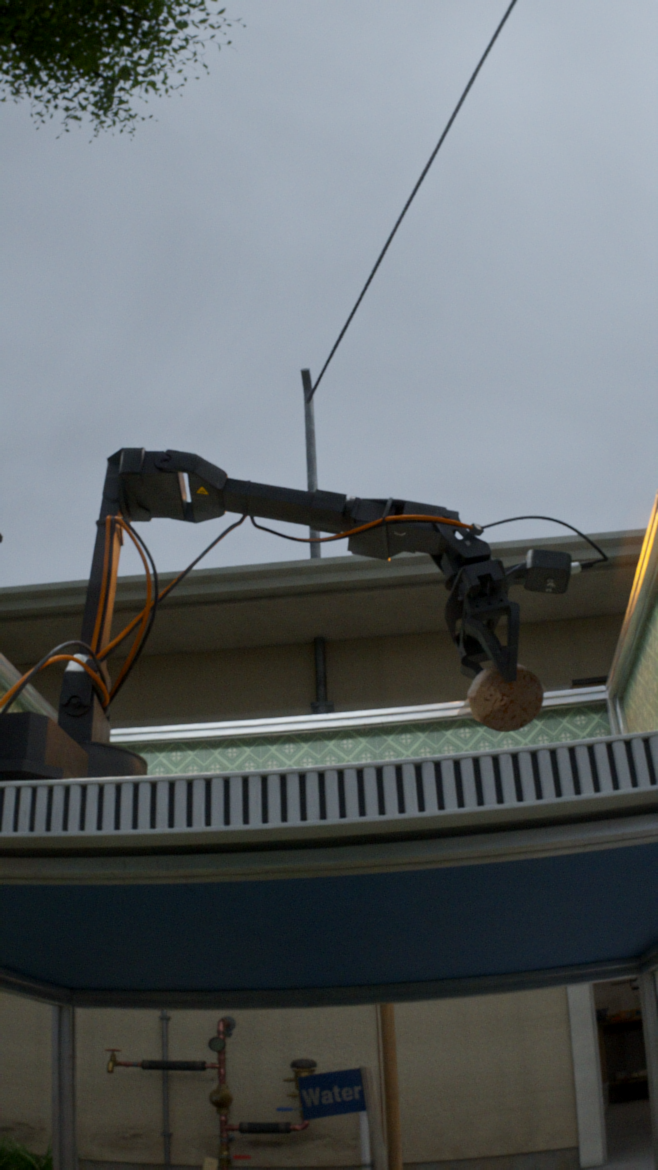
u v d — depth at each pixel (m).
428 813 0.603
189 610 4.247
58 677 4.625
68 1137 1.514
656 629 1.547
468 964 1.440
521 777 0.609
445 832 0.643
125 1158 3.292
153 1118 3.391
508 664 0.906
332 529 1.067
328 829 0.617
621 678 1.831
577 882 0.914
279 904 0.926
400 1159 2.027
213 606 4.223
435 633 4.520
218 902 0.912
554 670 4.336
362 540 1.059
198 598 4.208
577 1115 3.192
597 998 8.609
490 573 0.923
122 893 0.874
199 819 0.622
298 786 0.628
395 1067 2.172
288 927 1.047
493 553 4.078
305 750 1.965
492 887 0.901
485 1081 3.349
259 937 1.106
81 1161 3.301
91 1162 3.297
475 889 0.904
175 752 2.001
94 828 0.628
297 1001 1.631
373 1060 3.458
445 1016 3.529
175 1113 3.398
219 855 0.647
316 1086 1.693
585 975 1.588
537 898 0.972
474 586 0.917
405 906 0.961
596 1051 3.354
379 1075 3.418
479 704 0.915
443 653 4.457
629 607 1.612
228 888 0.854
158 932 1.071
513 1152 3.157
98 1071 3.526
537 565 0.986
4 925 1.058
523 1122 3.226
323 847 0.641
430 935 1.144
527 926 1.136
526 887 0.914
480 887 0.897
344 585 4.154
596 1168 3.010
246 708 4.420
